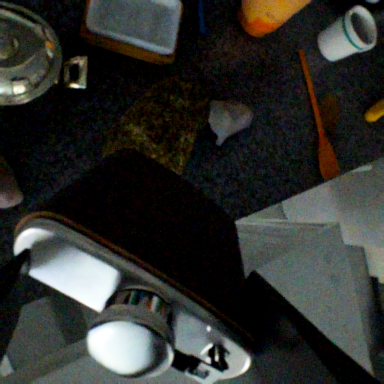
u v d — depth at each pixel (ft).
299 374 0.267
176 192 0.519
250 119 1.338
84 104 1.202
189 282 0.323
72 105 1.182
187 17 1.421
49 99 0.936
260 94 1.578
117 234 0.314
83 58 0.980
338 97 1.849
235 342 0.316
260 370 0.318
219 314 0.321
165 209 0.435
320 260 1.569
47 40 0.814
